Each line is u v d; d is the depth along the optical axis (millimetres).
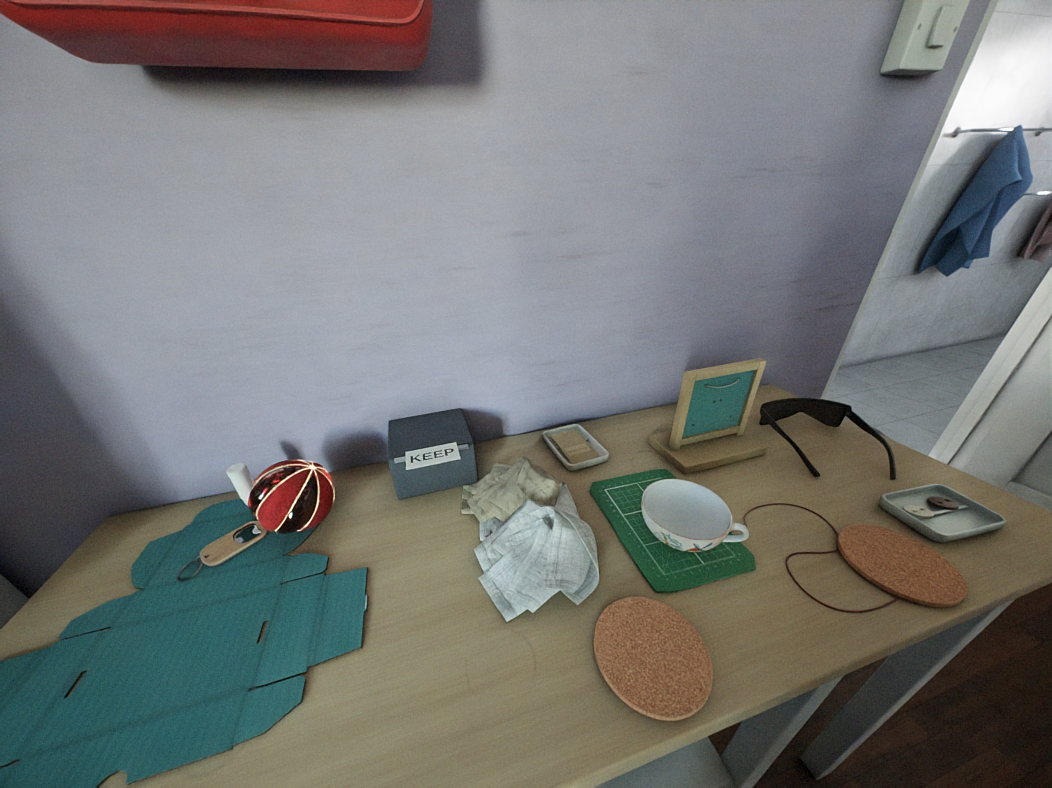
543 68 421
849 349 2504
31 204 358
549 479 466
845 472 524
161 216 389
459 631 353
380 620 366
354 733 288
